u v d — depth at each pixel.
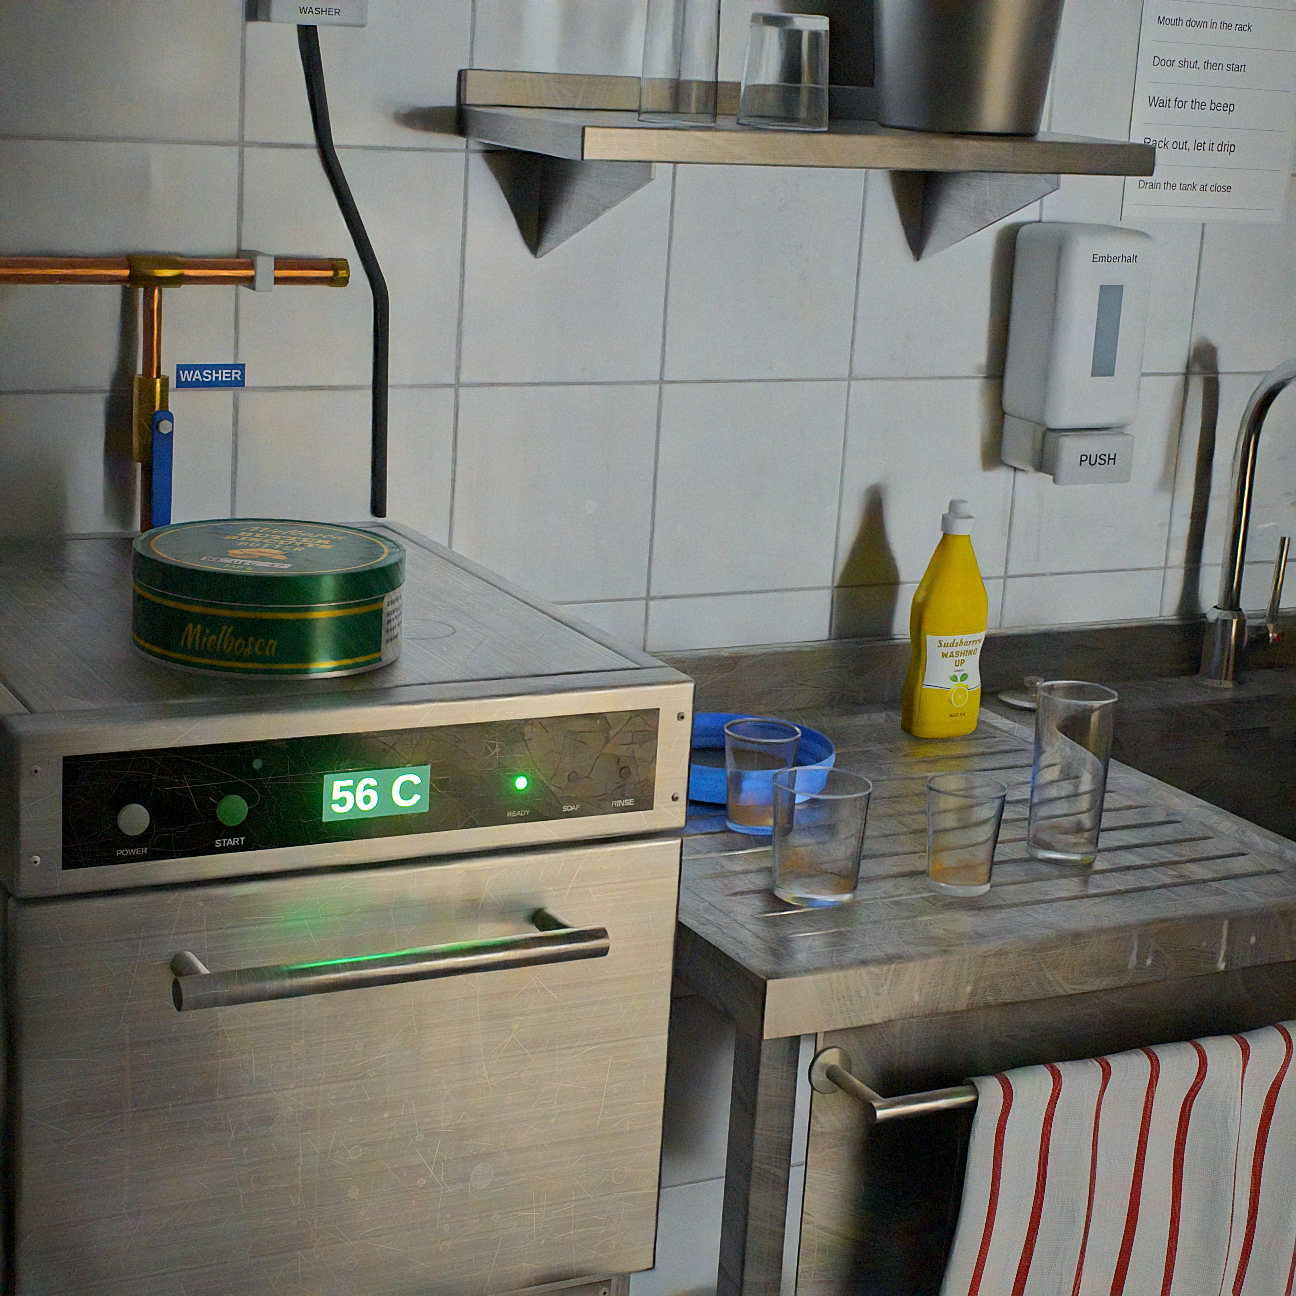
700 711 2.465
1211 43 2.567
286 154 2.159
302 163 2.168
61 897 1.648
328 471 2.245
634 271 2.336
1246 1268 2.014
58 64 2.055
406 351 2.252
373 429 2.255
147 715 1.648
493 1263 1.857
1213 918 2.006
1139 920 1.981
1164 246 2.605
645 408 2.375
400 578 1.805
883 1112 1.799
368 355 2.237
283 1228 1.770
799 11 2.350
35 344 2.100
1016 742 2.474
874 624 2.552
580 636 1.917
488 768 1.756
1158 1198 1.942
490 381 2.296
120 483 2.162
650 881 1.840
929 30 2.217
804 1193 1.891
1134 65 2.534
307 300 2.199
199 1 2.095
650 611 2.430
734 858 2.090
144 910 1.665
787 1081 1.879
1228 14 2.568
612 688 1.788
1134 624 2.690
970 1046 1.931
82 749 1.619
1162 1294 1.962
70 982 1.654
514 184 2.261
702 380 2.398
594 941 1.758
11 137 2.054
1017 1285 1.900
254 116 2.139
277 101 2.145
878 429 2.499
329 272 2.159
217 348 2.172
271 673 1.744
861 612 2.541
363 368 2.237
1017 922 1.984
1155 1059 1.905
